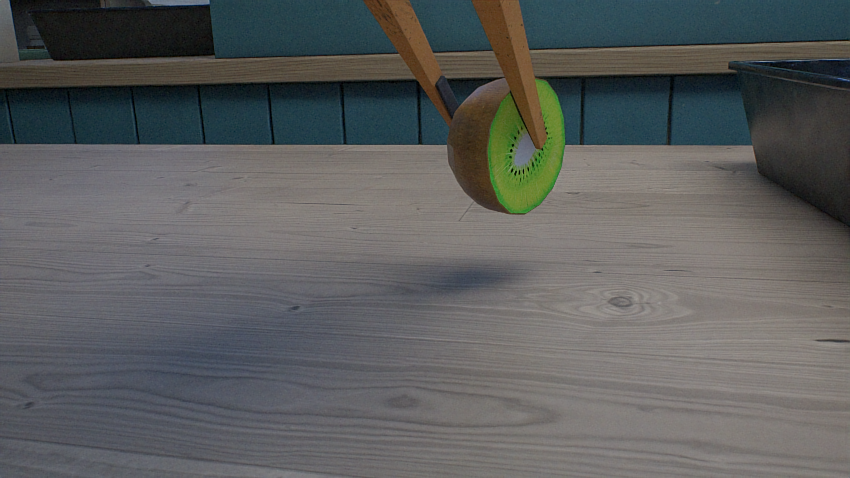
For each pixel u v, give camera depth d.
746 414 0.206
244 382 0.236
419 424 0.207
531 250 0.367
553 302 0.296
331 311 0.295
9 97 1.033
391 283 0.325
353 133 0.937
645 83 0.845
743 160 0.588
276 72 0.919
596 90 0.858
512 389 0.225
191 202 0.504
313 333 0.273
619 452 0.190
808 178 0.428
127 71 0.963
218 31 0.942
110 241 0.411
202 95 0.968
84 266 0.366
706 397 0.216
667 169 0.562
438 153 0.674
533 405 0.215
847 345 0.248
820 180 0.409
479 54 0.859
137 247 0.397
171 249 0.391
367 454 0.193
